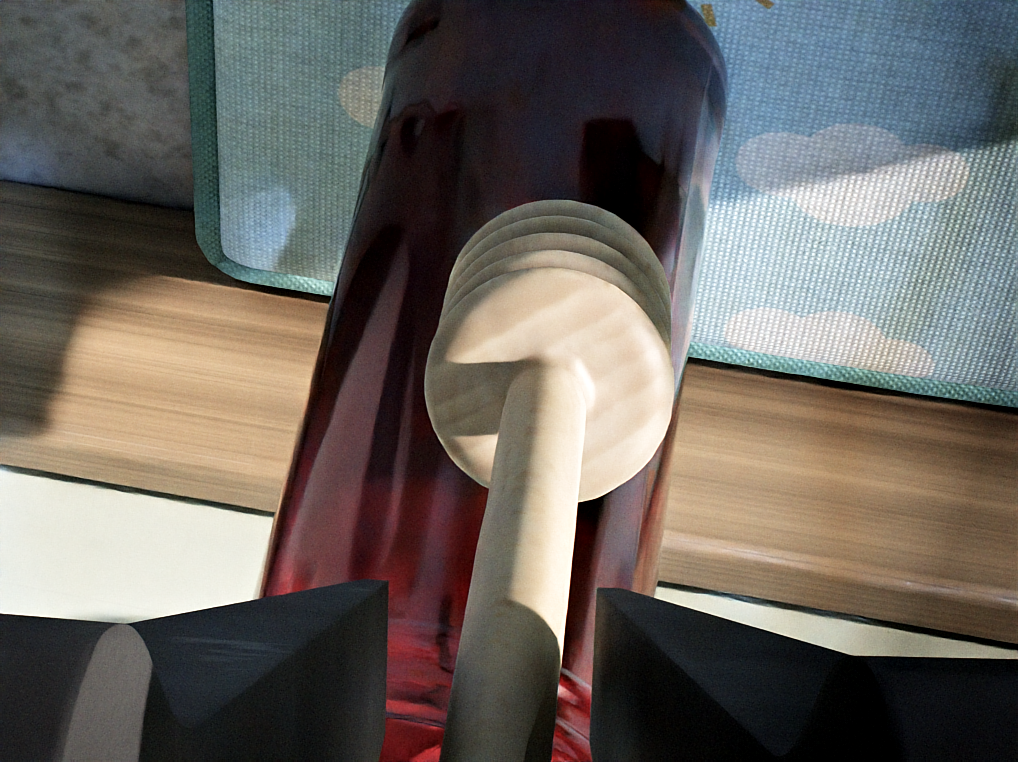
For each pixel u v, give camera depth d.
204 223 0.592
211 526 0.619
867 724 0.090
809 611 0.602
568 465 0.189
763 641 0.138
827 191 0.537
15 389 0.603
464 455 0.214
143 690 0.099
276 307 0.618
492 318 0.210
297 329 0.613
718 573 0.579
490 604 0.164
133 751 0.098
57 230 0.634
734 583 0.580
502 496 0.182
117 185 0.640
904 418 0.595
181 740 0.106
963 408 0.596
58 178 0.643
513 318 0.209
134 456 0.594
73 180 0.642
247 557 0.613
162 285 0.622
